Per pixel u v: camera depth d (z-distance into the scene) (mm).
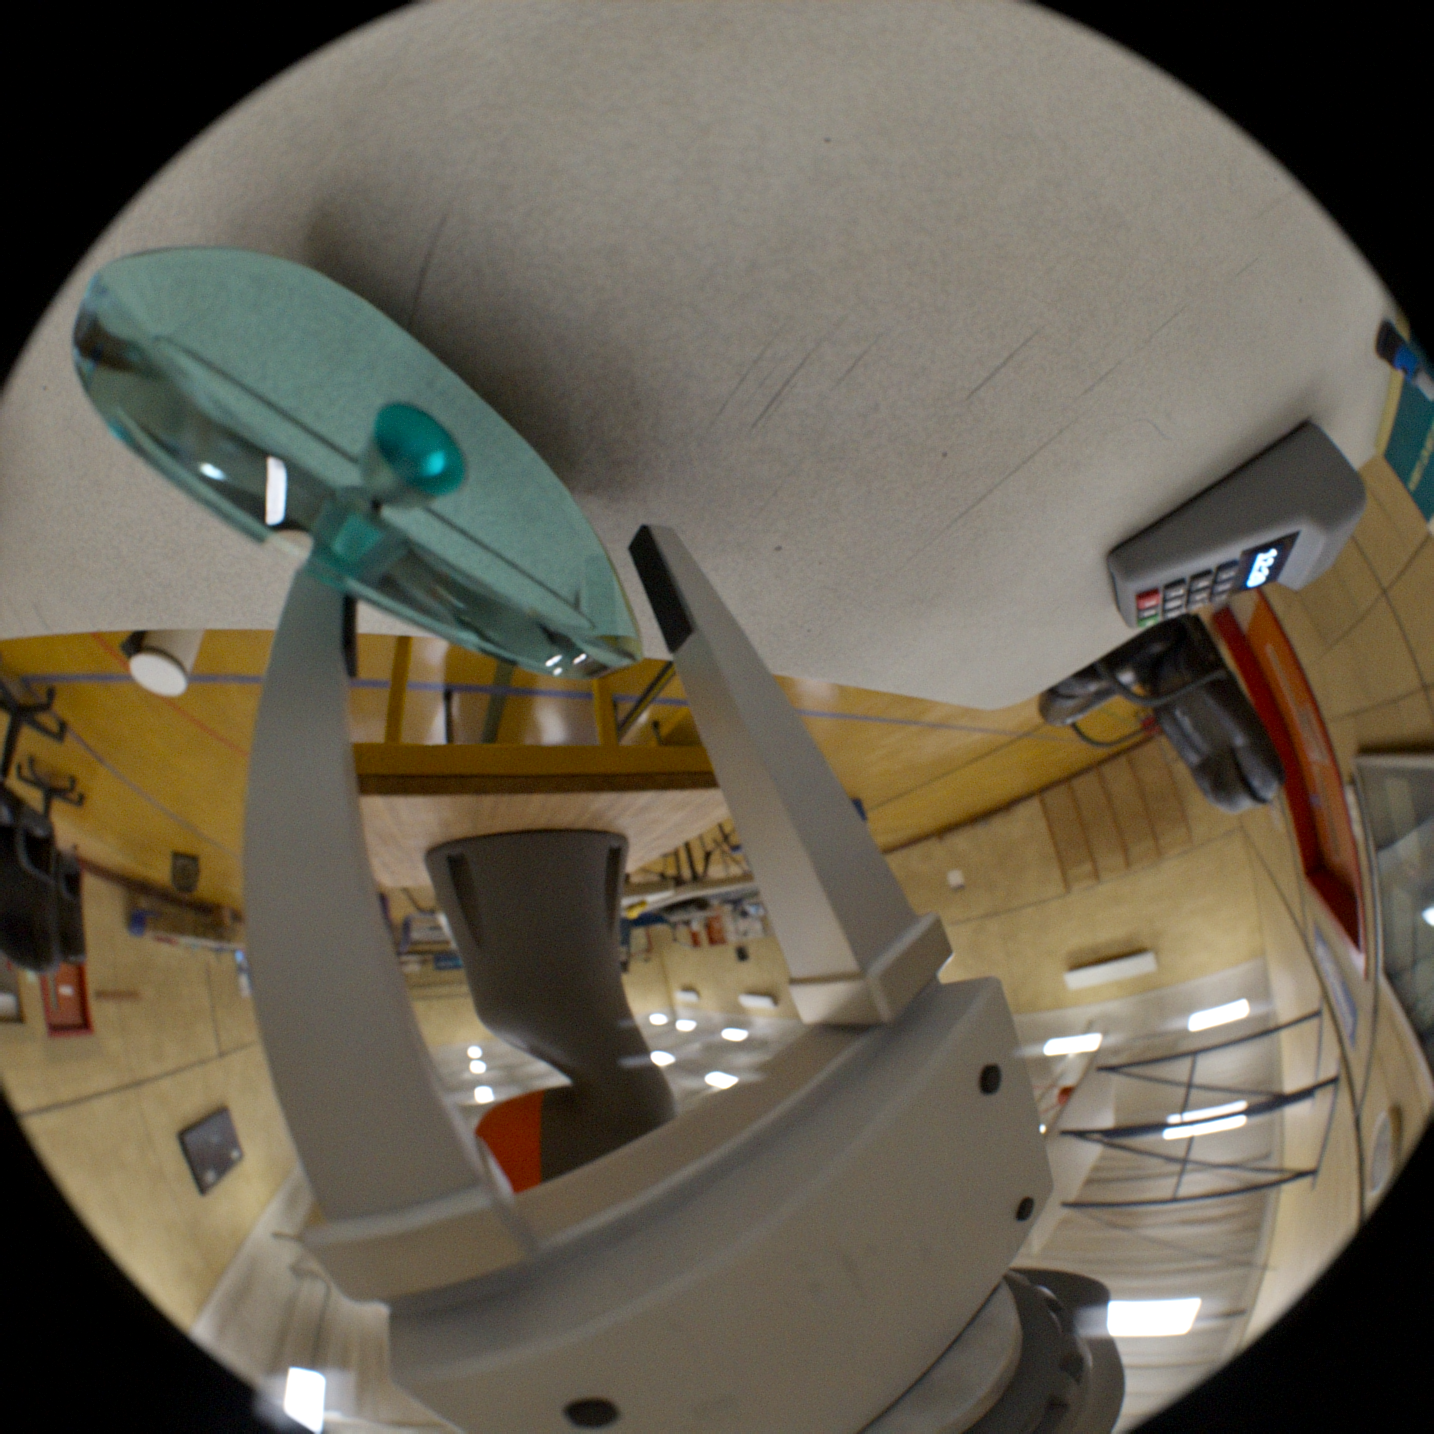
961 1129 53
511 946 378
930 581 168
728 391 85
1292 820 1501
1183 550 128
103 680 558
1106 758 8526
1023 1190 52
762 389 85
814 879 78
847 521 131
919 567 158
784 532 132
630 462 98
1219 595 142
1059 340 68
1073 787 9243
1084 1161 1795
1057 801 9582
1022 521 138
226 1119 2589
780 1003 17854
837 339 74
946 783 5161
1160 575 141
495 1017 364
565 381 74
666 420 89
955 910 11808
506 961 374
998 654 245
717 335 71
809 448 103
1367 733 408
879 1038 69
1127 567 151
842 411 93
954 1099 55
